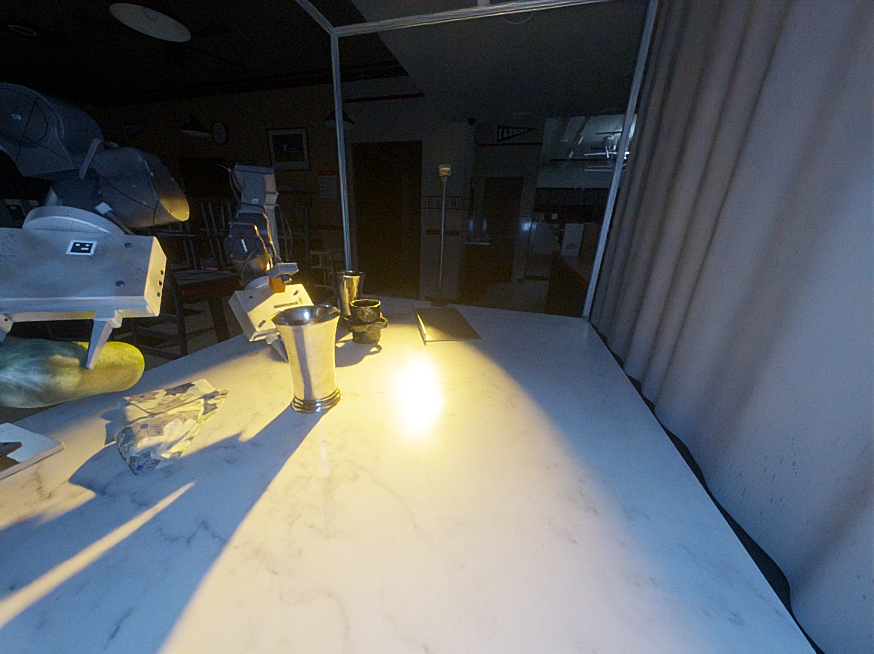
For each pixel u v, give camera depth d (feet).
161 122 15.156
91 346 0.814
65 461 1.276
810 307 0.935
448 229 12.740
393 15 5.509
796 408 0.957
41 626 0.764
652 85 2.533
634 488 1.261
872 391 0.783
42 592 0.833
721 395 1.307
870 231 0.806
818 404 0.901
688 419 1.526
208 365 2.146
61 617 0.784
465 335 2.887
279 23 8.916
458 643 0.772
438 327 3.078
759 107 1.246
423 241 13.226
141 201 0.978
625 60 6.655
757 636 0.803
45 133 0.869
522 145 17.639
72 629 0.762
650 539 1.053
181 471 1.254
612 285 2.978
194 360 2.211
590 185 27.027
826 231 0.913
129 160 0.958
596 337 3.011
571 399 1.903
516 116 10.342
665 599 0.880
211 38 9.785
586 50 6.349
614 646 0.776
